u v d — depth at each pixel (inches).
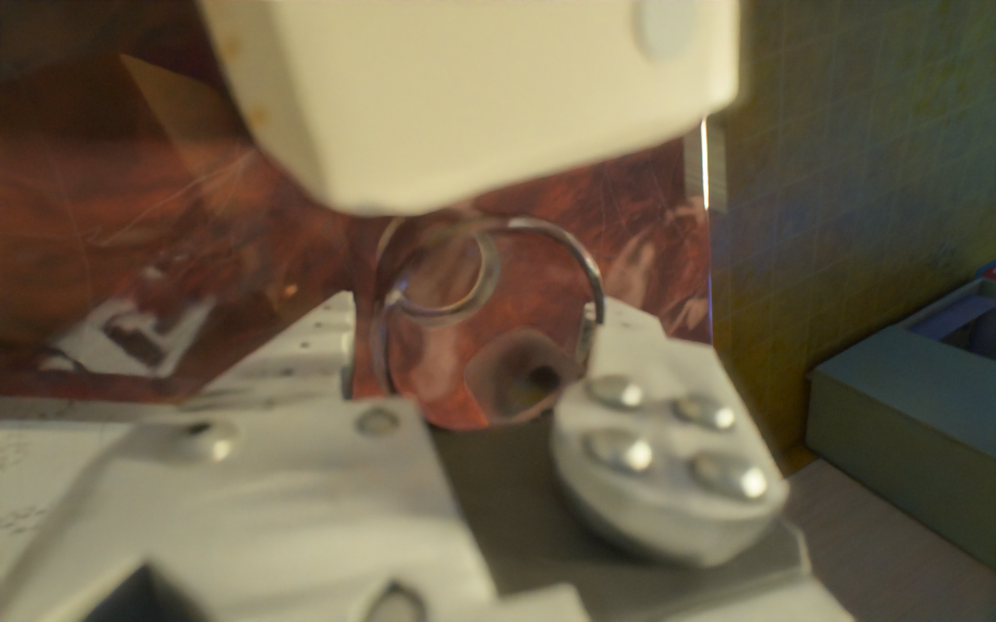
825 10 47.69
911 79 56.41
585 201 5.82
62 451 4.19
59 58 3.56
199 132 4.07
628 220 6.19
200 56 3.87
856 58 51.80
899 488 66.12
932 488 61.28
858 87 53.65
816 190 57.88
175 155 4.07
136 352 4.58
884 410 63.18
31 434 4.04
